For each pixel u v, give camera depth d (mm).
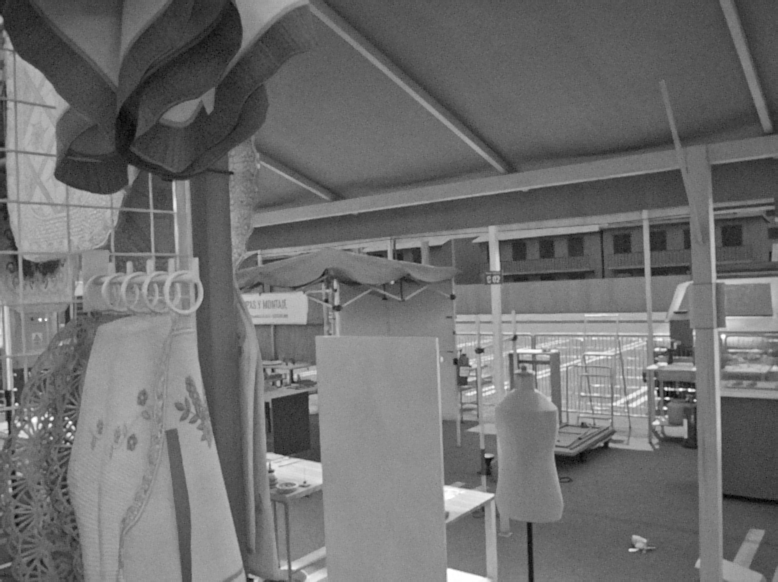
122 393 592
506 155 3240
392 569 3171
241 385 829
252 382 821
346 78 2732
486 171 3447
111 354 611
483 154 3143
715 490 2732
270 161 3645
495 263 4729
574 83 2504
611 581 3923
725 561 3205
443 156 3334
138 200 1064
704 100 2507
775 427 4972
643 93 2505
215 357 786
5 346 4050
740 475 5137
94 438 627
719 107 2541
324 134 3259
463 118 2941
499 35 2295
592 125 2791
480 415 5240
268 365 9035
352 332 8480
